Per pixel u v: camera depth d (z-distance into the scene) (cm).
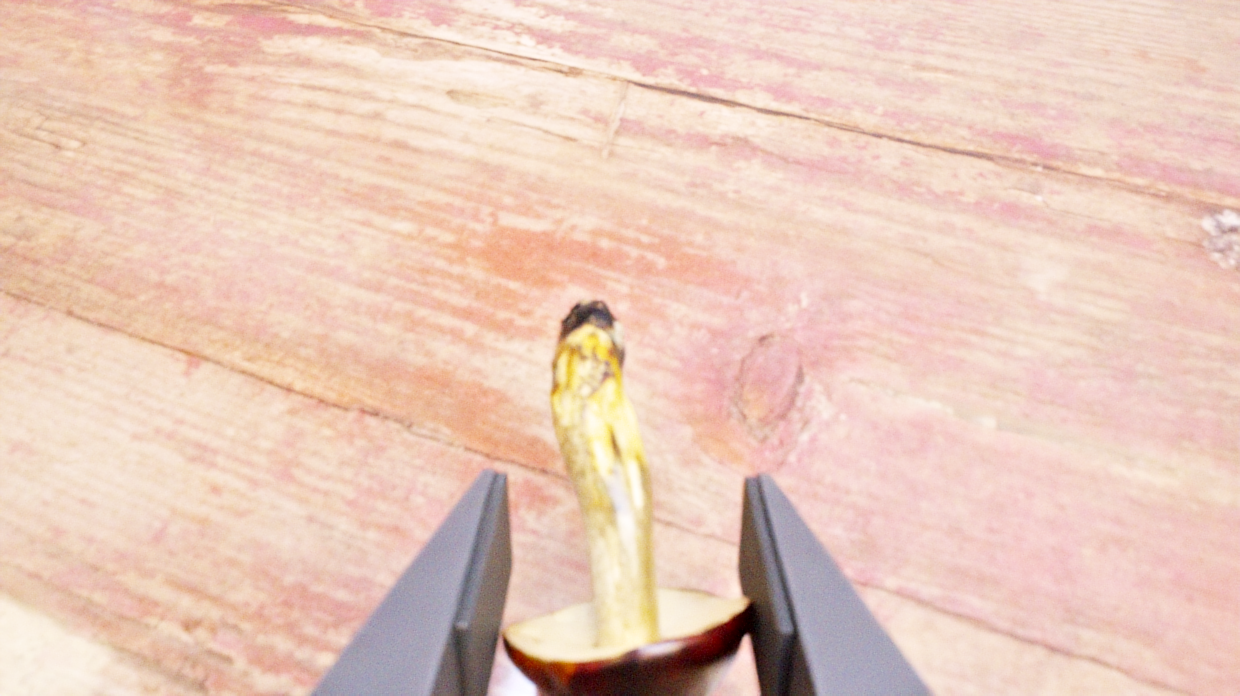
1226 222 22.0
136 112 26.4
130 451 18.7
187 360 20.3
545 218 22.9
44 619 16.4
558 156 24.5
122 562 17.1
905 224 22.3
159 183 24.3
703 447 18.3
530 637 11.4
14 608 16.6
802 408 18.9
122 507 17.9
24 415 19.4
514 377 19.6
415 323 20.7
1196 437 18.1
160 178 24.4
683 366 19.7
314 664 15.7
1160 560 16.4
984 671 15.3
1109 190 22.9
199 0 30.4
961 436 18.3
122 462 18.6
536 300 21.1
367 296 21.3
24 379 20.1
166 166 24.7
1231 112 24.7
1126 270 21.1
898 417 18.6
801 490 17.6
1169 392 18.8
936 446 18.2
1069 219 22.2
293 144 25.2
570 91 26.4
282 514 17.7
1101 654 15.4
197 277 21.9
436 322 20.7
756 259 21.7
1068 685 15.1
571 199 23.3
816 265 21.5
